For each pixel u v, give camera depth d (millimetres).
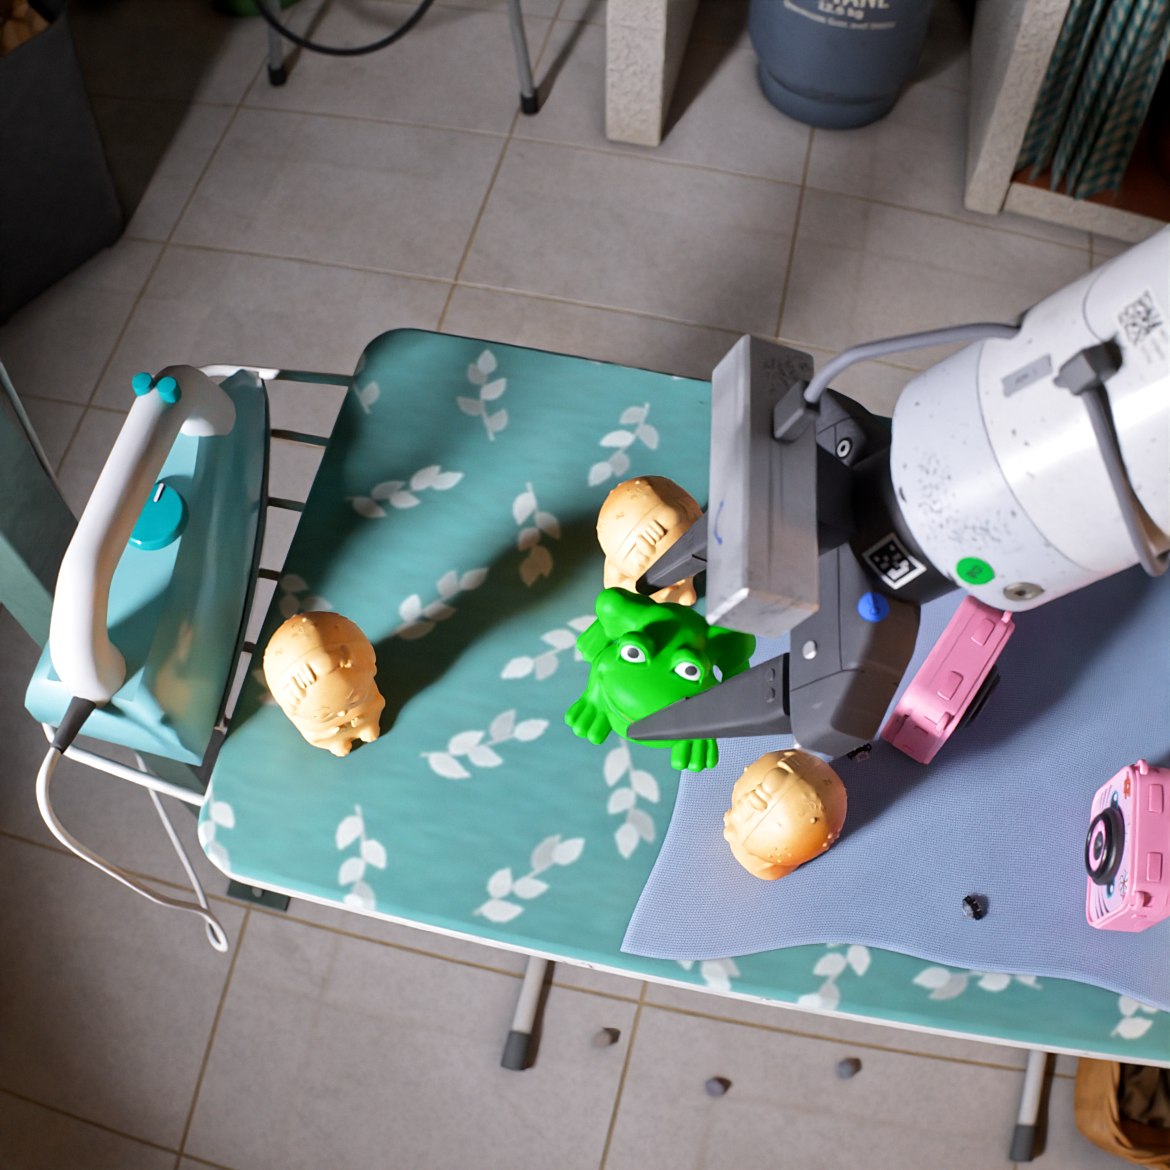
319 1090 1523
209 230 2099
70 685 698
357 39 2298
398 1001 1571
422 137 2178
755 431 393
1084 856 710
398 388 874
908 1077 1519
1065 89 1812
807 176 2131
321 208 2112
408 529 829
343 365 1972
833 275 2037
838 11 1907
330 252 2069
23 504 827
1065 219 2078
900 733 730
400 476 845
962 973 705
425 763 763
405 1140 1497
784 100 2167
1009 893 723
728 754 762
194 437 789
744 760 761
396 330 896
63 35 1684
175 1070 1530
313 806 753
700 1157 1484
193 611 753
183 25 2340
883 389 1943
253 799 754
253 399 853
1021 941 710
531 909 726
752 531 379
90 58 2311
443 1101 1518
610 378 875
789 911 722
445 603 807
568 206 2102
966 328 347
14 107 1705
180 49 2307
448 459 850
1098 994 696
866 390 1943
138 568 752
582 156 2152
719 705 466
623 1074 1532
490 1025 1558
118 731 742
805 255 2055
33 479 834
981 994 699
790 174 2132
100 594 683
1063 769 754
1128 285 310
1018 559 355
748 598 372
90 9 2381
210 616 766
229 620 789
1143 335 302
